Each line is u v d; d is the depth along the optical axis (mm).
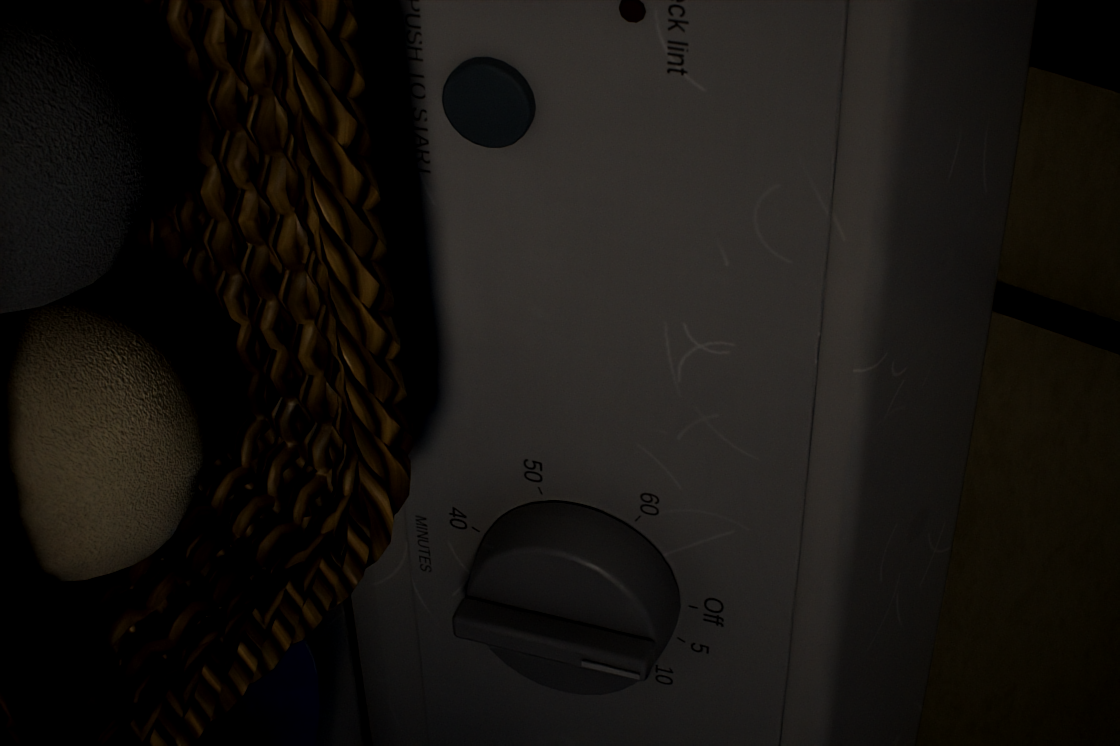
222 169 369
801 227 416
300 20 328
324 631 559
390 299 376
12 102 290
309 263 374
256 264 382
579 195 433
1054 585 700
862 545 487
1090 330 601
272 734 516
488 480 504
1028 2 426
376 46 425
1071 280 618
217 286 396
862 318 430
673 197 424
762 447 462
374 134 442
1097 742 732
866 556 493
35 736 329
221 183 375
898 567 518
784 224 418
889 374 452
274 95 352
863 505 475
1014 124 449
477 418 491
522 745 575
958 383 493
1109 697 714
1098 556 678
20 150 290
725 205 420
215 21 344
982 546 713
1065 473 666
